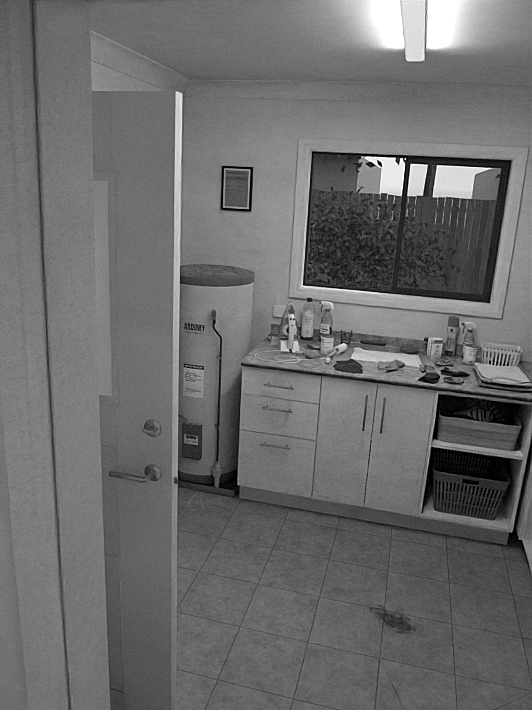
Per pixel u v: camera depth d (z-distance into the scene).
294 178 3.590
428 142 3.349
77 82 0.718
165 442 1.661
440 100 3.267
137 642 1.889
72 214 0.744
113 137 1.475
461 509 3.286
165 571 1.780
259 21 2.168
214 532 3.195
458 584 2.865
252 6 1.986
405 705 2.163
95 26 2.351
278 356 3.341
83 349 0.809
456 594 2.792
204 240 3.835
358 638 2.486
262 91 3.485
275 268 3.765
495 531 3.209
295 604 2.673
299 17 2.088
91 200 0.783
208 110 3.613
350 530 3.281
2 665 0.912
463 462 3.660
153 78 3.167
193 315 3.359
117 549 1.812
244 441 3.376
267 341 3.649
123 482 1.739
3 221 0.686
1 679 0.921
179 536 3.141
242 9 2.027
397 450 3.159
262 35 2.373
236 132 3.605
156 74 3.166
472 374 3.201
